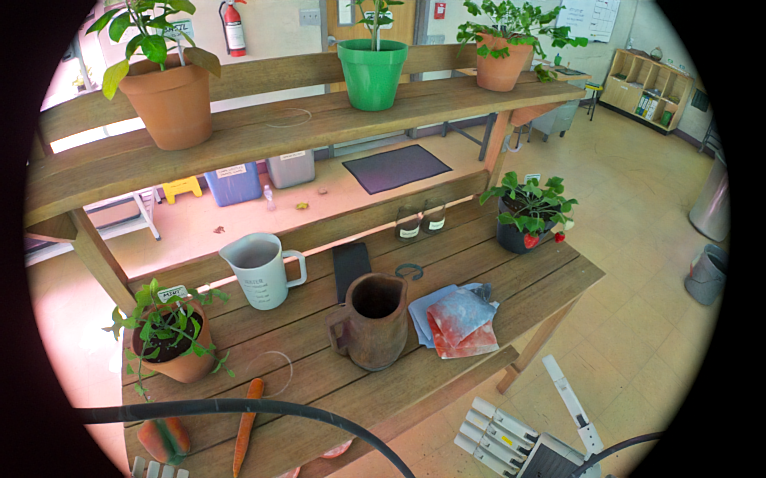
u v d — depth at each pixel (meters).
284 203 2.409
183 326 0.489
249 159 0.424
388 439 0.986
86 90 1.411
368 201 2.461
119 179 0.356
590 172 2.957
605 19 3.706
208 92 0.410
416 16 2.660
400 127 0.518
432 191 0.966
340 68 0.605
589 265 0.840
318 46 2.348
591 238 2.194
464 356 0.632
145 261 1.896
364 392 0.575
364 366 0.586
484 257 0.856
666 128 3.901
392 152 3.101
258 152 0.425
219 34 1.973
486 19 2.908
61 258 1.864
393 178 2.728
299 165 2.506
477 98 0.611
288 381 0.585
